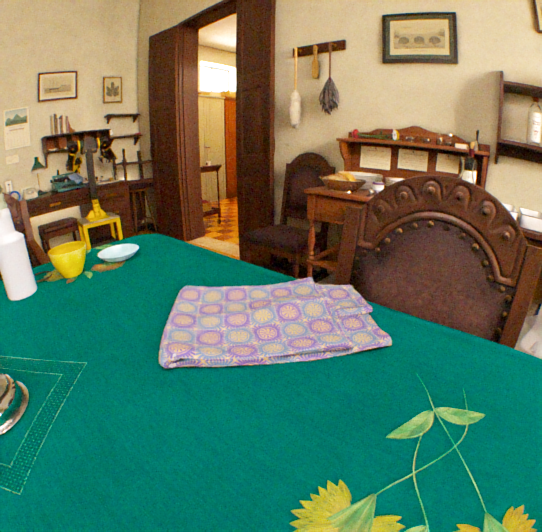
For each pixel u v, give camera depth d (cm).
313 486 23.7
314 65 173.6
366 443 28.0
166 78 263.5
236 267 70.4
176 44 243.6
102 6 229.3
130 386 34.5
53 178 248.9
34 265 105.4
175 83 260.8
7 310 48.5
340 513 21.1
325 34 164.4
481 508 19.1
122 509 19.8
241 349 40.9
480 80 122.3
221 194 581.3
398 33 136.8
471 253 47.3
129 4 253.3
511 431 26.6
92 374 35.6
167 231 340.3
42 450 23.3
